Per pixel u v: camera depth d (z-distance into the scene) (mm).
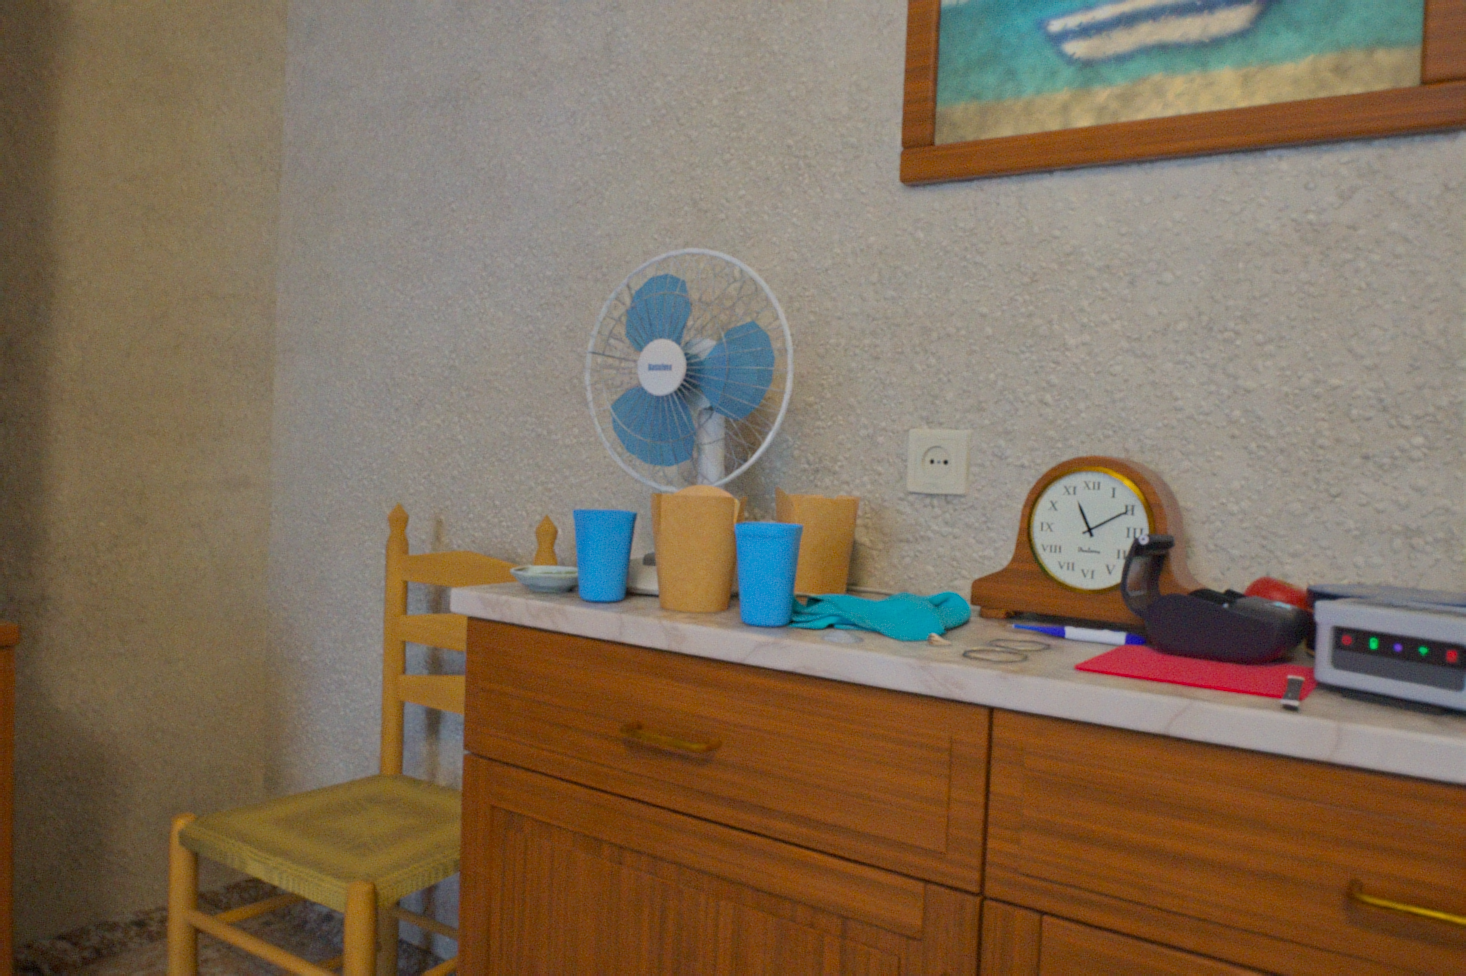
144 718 2065
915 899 943
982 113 1338
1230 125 1161
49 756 1927
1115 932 852
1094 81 1258
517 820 1240
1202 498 1203
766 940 1036
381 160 2050
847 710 984
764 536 1063
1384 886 734
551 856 1201
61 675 1939
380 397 2047
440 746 1944
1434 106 1051
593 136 1735
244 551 2219
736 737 1050
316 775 2163
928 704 938
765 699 1032
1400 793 733
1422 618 783
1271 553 1162
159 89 2032
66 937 1951
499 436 1857
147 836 2078
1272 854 775
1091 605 1130
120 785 2032
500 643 1246
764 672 1036
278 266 2247
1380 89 1088
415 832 1555
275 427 2250
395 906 1823
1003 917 897
